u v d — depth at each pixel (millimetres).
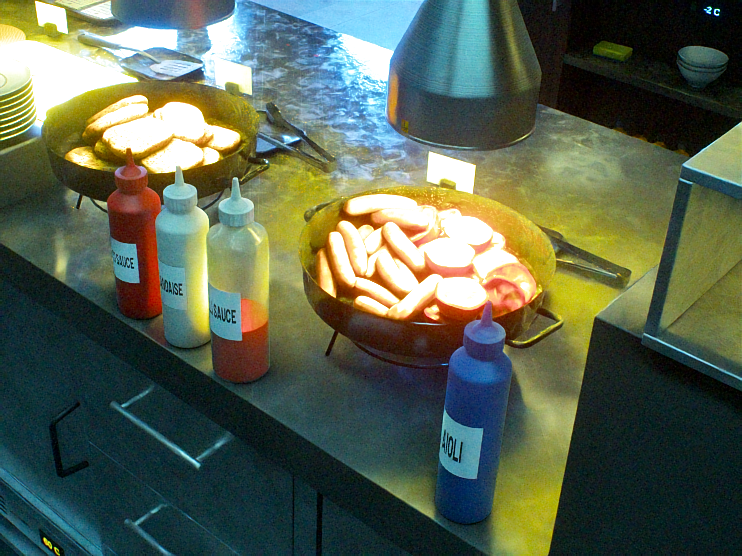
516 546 1131
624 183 1826
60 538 2034
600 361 937
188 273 1328
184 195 1289
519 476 1220
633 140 1969
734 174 783
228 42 2294
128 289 1415
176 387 1414
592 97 3663
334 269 1334
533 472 1226
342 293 1342
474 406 1061
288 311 1473
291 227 1660
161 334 1417
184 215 1299
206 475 1509
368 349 1408
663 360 891
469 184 1742
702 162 797
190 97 1749
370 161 1857
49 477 2008
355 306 1295
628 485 974
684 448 914
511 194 1778
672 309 878
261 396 1319
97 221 1652
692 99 3211
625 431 950
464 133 1166
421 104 1166
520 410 1317
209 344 1403
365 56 2258
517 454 1250
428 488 1198
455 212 1439
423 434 1273
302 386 1339
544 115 2045
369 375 1362
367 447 1250
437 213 1400
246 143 1680
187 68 2121
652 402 917
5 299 1816
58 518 2045
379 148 1900
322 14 5094
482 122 1160
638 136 3477
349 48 2292
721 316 906
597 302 1521
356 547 1326
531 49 1183
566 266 1557
